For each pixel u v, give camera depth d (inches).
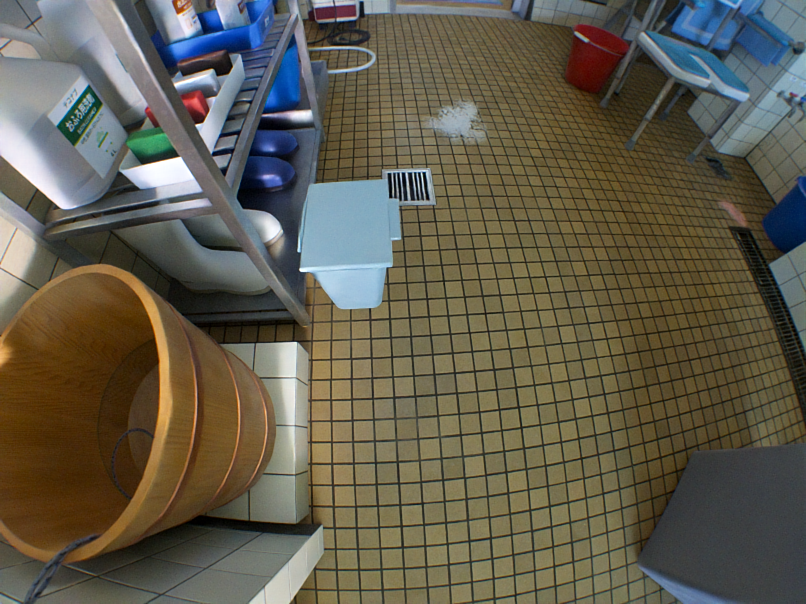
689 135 48.25
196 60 17.61
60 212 15.84
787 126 36.05
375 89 49.31
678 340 31.12
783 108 34.75
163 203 20.42
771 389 27.87
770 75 31.83
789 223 33.53
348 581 22.45
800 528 10.81
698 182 42.49
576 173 41.46
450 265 35.08
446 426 28.25
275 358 26.85
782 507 12.86
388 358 30.92
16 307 14.04
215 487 15.17
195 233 29.80
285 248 33.23
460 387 29.71
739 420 26.72
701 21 34.15
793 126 34.92
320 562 23.12
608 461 26.24
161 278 30.74
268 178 34.61
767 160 41.78
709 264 35.55
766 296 33.65
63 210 15.90
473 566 22.94
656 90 54.82
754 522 14.10
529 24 65.04
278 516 21.53
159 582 10.39
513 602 21.32
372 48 56.27
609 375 29.83
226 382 17.03
